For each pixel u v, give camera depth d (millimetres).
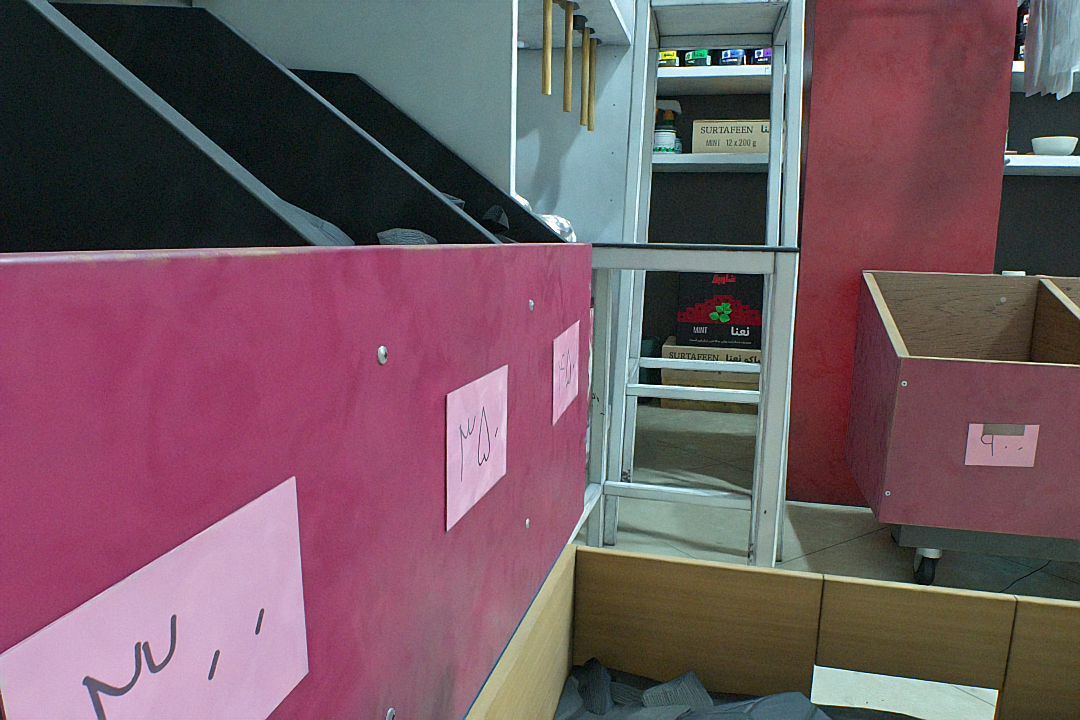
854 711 332
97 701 152
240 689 201
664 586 353
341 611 259
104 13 528
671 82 2176
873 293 1192
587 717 332
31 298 134
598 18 1323
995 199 1301
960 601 318
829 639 336
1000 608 314
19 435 133
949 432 982
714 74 2077
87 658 149
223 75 512
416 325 309
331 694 254
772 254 706
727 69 2066
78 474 146
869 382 1164
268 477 211
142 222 287
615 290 1587
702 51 2095
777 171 1360
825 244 1385
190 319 176
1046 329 1172
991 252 1316
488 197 707
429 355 325
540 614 299
